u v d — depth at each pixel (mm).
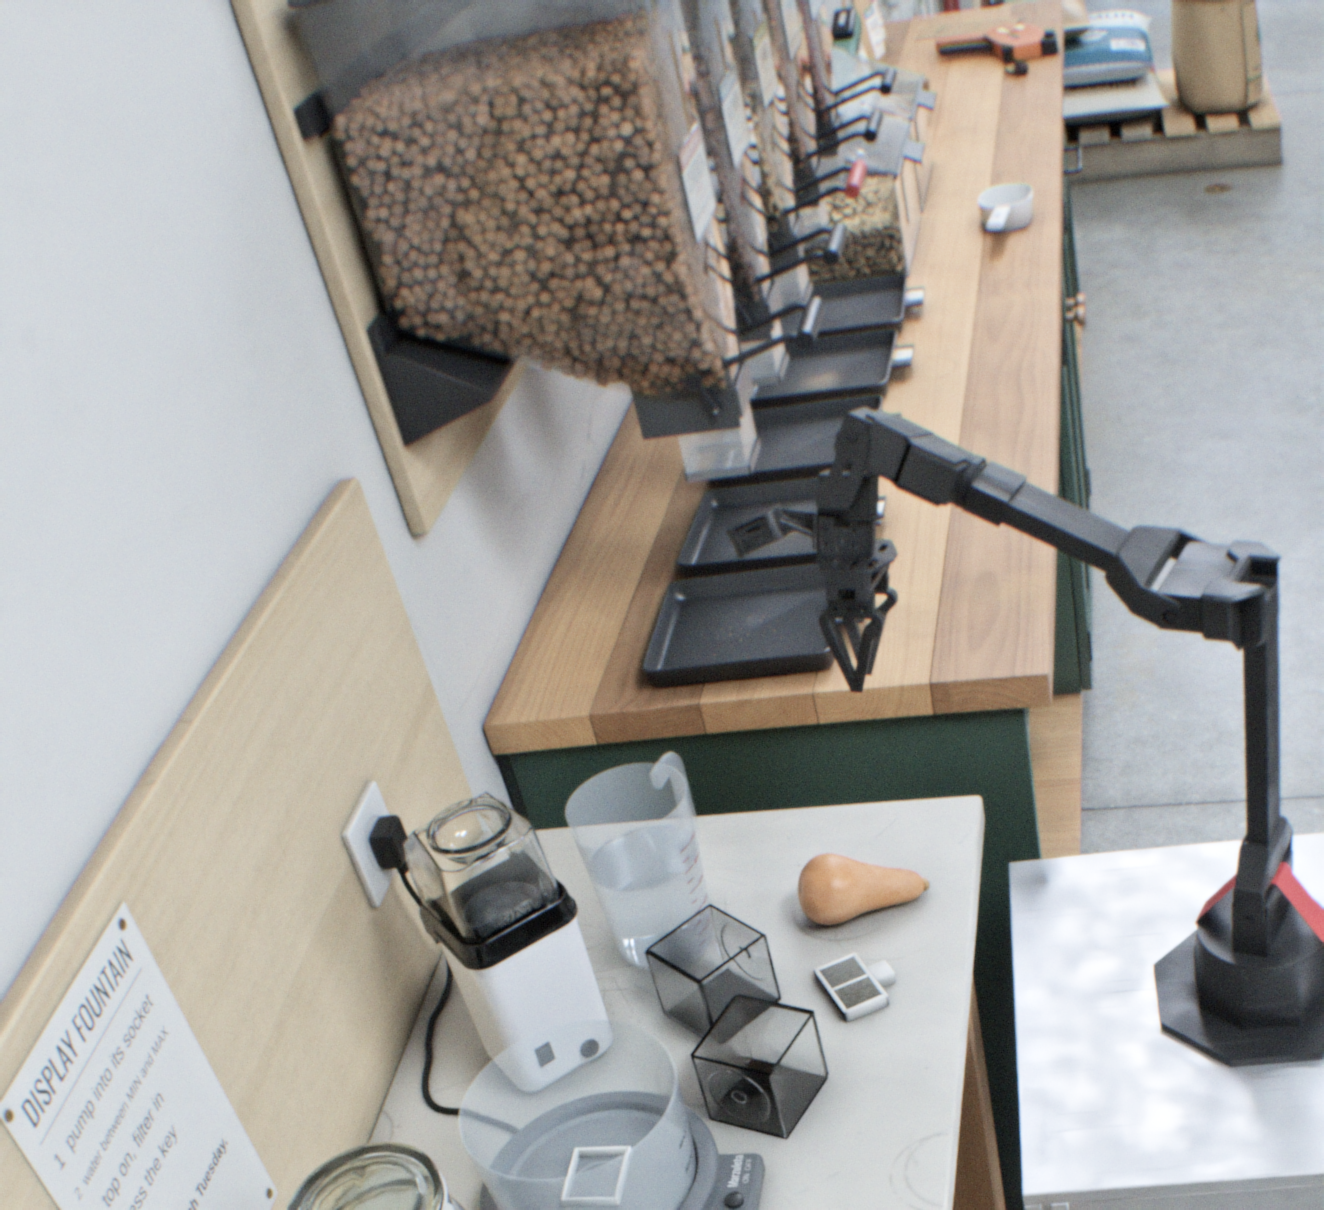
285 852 1424
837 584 1410
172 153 1260
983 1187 2039
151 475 1256
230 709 1335
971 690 1781
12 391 1085
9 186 1064
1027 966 1748
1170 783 3006
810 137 2123
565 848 1810
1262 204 4896
